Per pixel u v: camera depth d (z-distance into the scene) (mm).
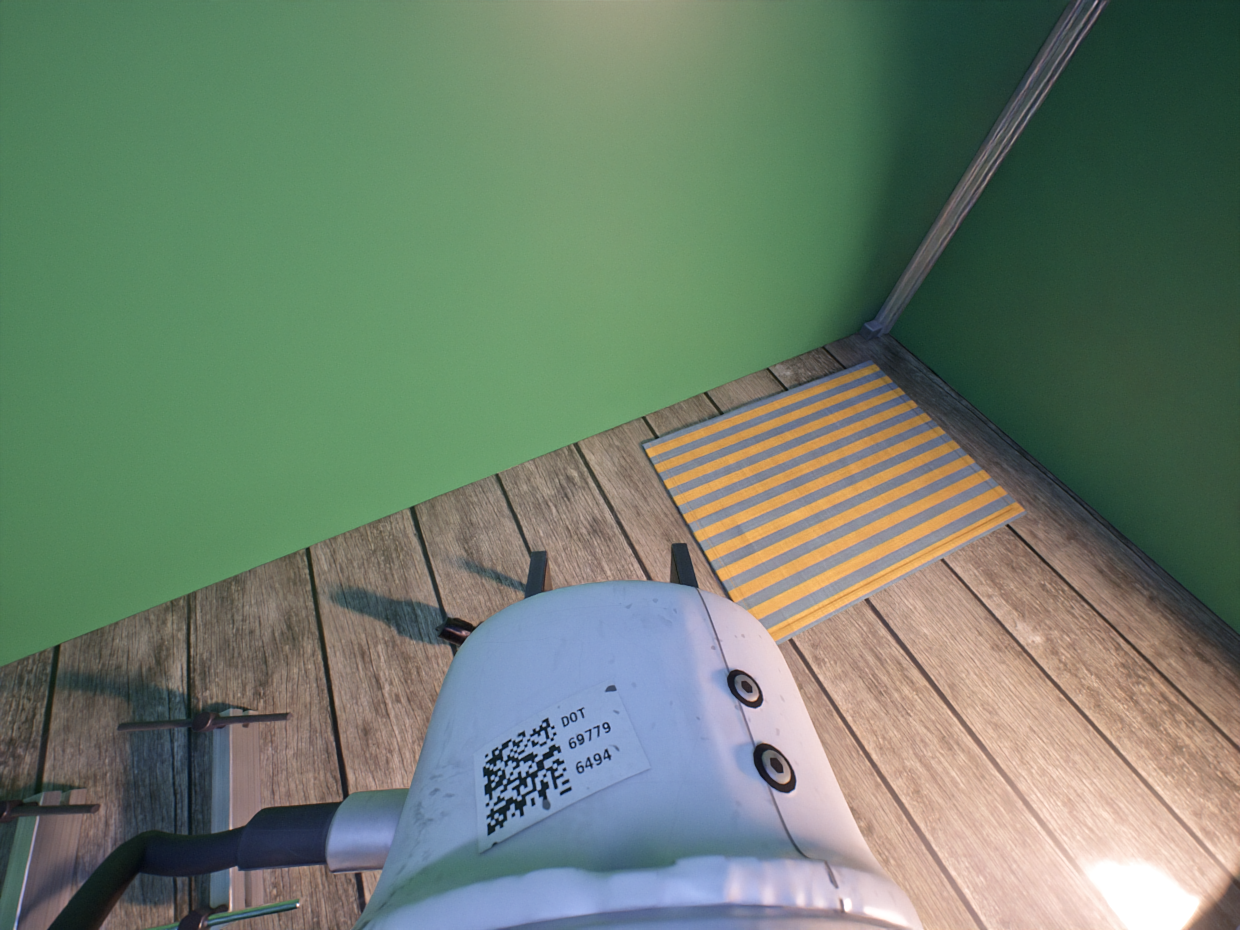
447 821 60
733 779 60
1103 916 317
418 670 392
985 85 384
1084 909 319
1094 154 389
